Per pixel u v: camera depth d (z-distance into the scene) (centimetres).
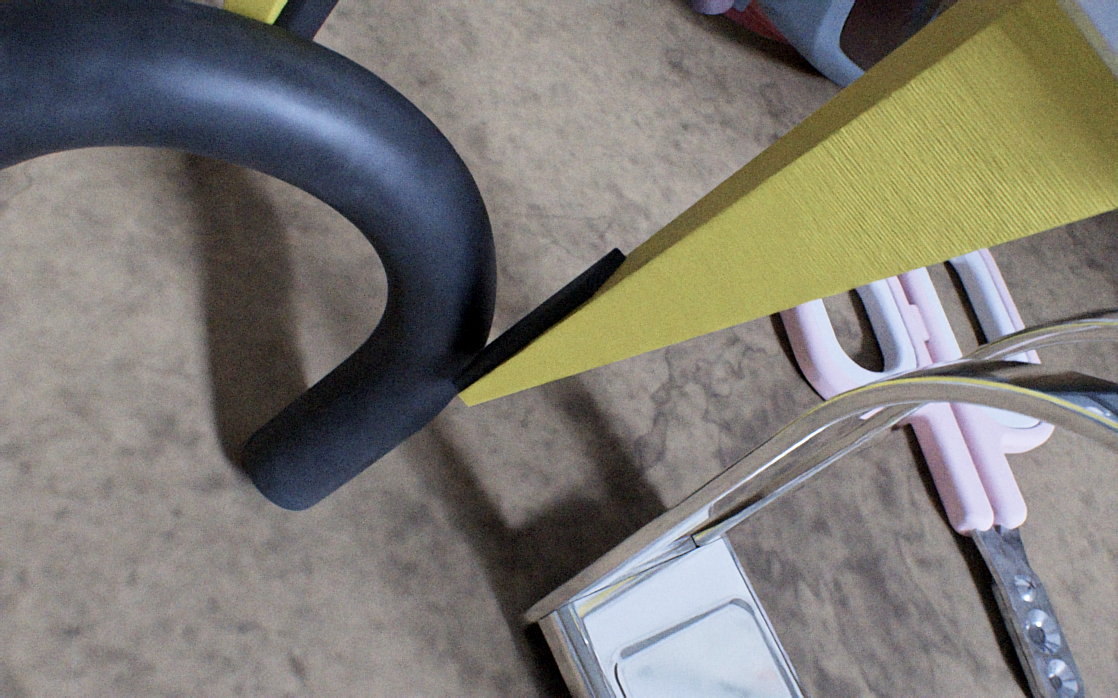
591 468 22.1
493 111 25.8
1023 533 27.3
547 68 27.4
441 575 19.5
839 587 23.6
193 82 11.4
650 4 30.8
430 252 13.9
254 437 18.2
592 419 22.7
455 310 14.9
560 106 27.0
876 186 9.9
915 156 9.5
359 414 16.8
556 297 14.2
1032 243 34.1
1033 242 34.2
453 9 26.9
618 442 22.7
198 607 17.3
